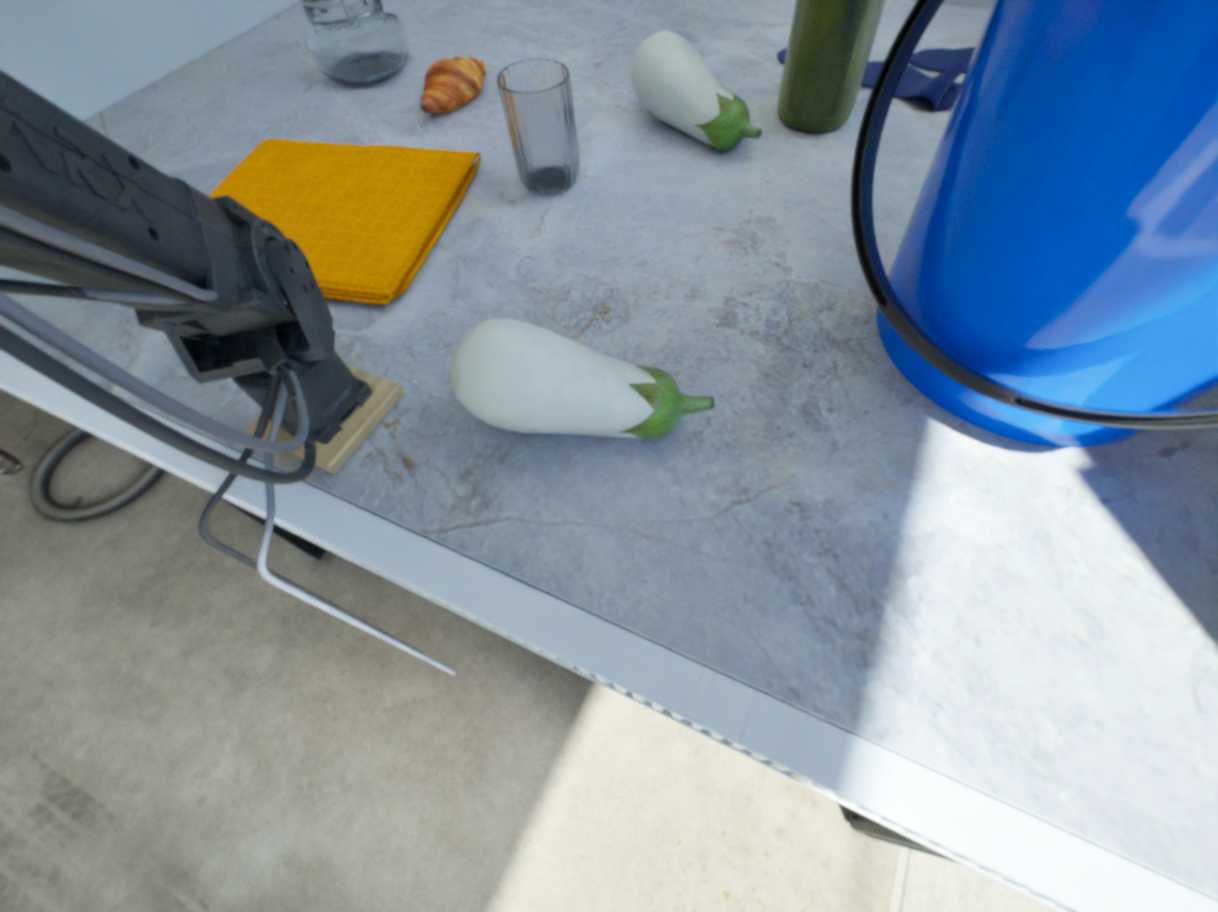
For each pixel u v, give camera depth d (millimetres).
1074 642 301
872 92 351
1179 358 282
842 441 378
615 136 606
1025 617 309
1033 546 332
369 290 463
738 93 646
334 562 1282
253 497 377
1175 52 198
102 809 1031
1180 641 299
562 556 341
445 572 342
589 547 343
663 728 1064
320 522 365
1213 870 246
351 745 1072
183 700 1130
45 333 139
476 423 400
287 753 1069
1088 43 219
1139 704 283
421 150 574
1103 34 213
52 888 969
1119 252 250
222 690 1138
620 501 360
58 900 959
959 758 274
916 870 931
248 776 1050
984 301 315
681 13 777
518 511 359
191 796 1036
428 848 977
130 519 1368
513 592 333
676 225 516
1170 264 243
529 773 1033
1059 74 233
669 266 484
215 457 176
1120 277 258
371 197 533
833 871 935
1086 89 226
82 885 969
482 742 1065
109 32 673
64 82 652
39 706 1136
